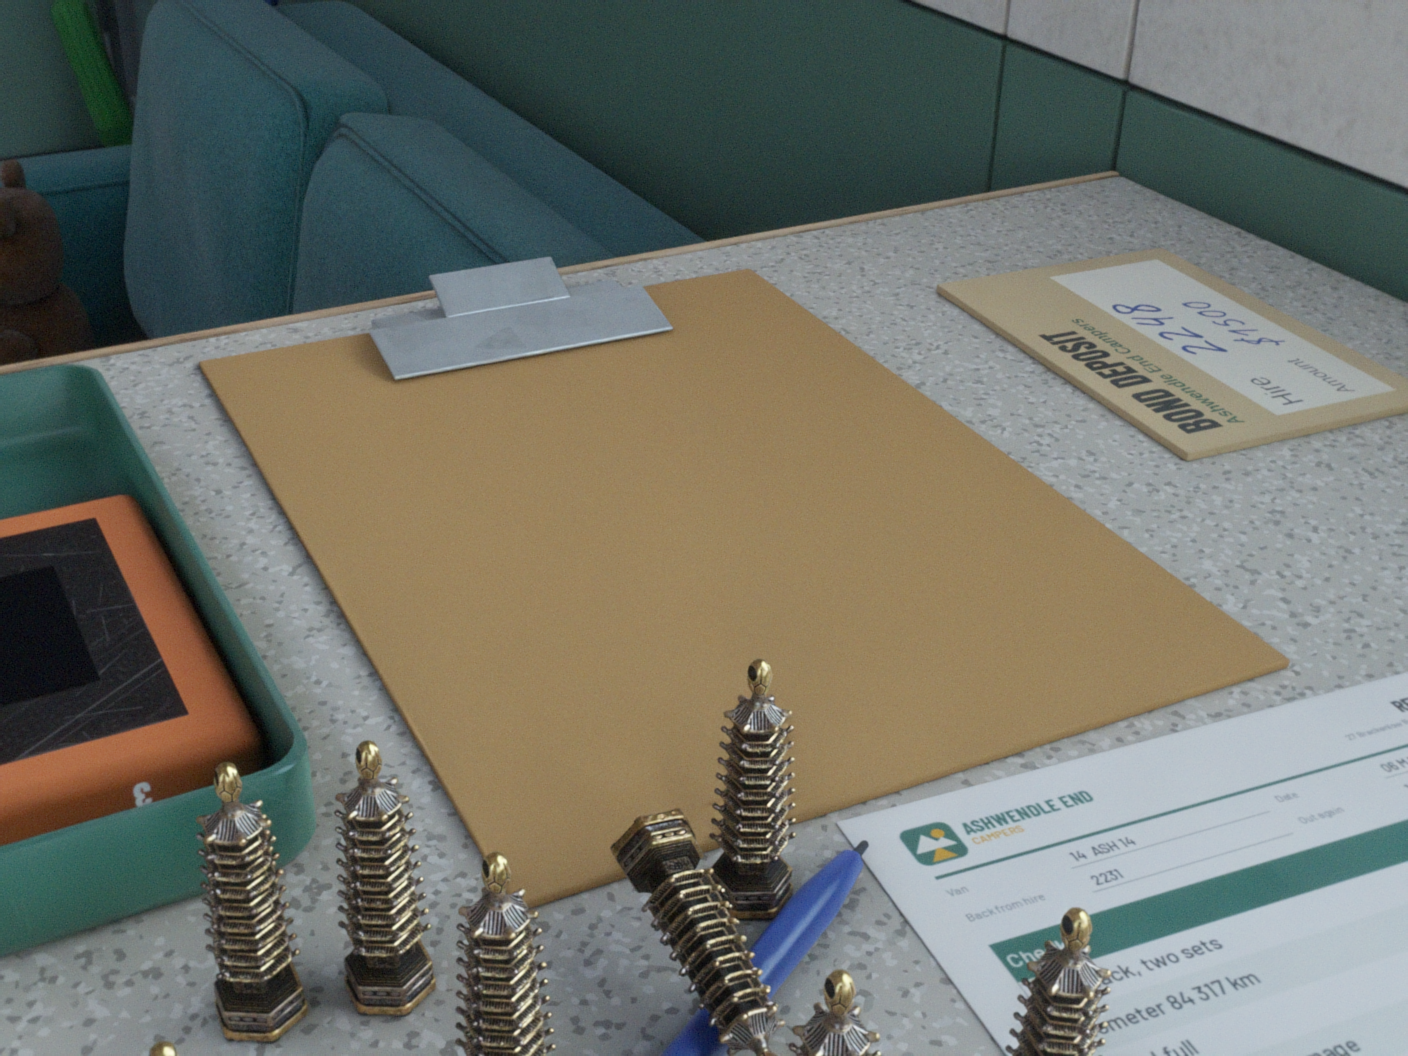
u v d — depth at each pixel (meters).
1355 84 0.744
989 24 0.954
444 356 0.624
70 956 0.369
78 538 0.481
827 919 0.375
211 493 0.547
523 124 1.431
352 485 0.547
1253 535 0.537
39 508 0.530
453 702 0.447
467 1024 0.322
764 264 0.729
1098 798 0.422
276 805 0.381
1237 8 0.793
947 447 0.578
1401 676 0.470
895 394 0.613
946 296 0.699
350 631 0.480
